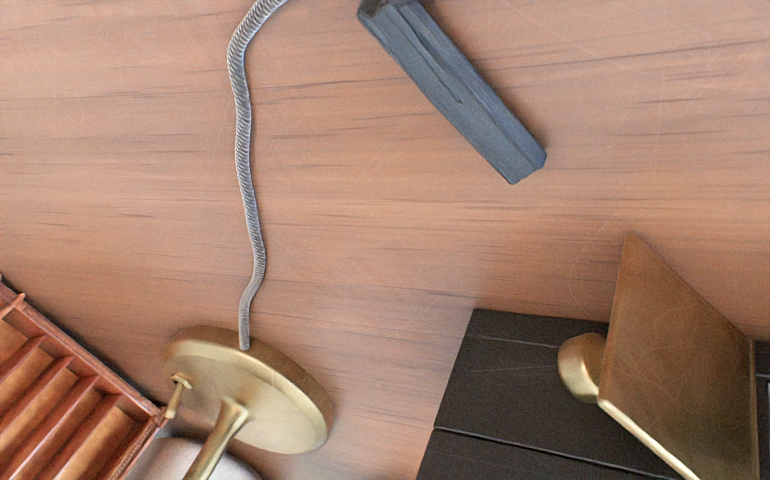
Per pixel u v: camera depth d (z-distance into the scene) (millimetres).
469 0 203
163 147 313
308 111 261
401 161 261
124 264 412
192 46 260
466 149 244
